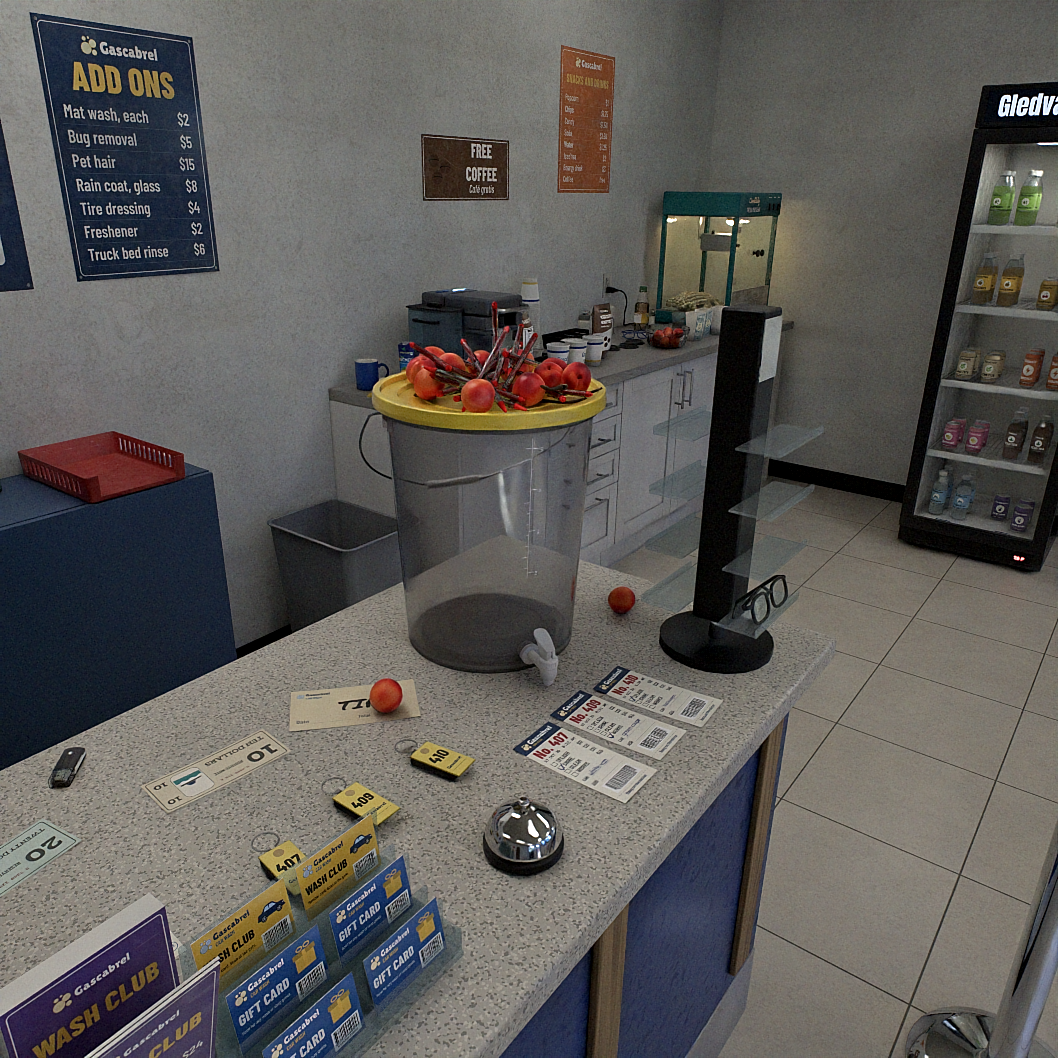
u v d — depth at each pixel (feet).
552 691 3.830
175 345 8.028
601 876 2.804
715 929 4.401
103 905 2.665
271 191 8.452
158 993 1.818
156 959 1.791
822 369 15.304
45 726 6.649
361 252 9.537
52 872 2.789
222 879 2.771
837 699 9.257
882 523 14.190
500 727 3.569
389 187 9.636
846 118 13.883
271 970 2.159
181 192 7.716
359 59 8.908
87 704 6.889
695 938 4.150
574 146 12.144
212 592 7.598
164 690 7.441
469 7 9.951
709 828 3.909
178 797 3.131
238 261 8.345
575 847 2.926
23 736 6.527
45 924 2.594
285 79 8.283
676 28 13.523
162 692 7.430
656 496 12.681
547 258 12.273
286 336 9.003
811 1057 5.428
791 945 6.231
